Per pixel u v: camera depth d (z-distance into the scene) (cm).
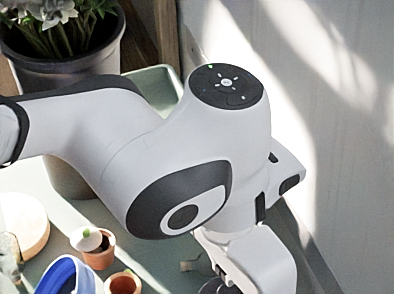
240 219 85.6
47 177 151.0
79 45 132.3
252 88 76.5
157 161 74.6
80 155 79.3
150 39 205.8
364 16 94.7
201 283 133.0
